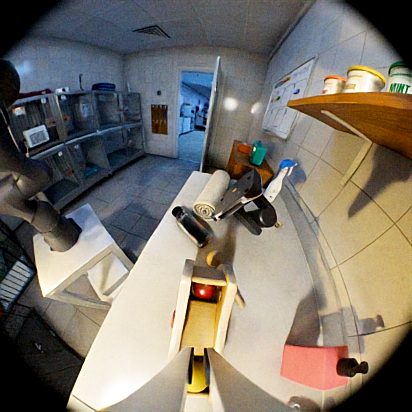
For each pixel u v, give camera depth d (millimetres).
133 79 1973
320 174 392
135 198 1727
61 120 871
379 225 141
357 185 222
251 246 380
